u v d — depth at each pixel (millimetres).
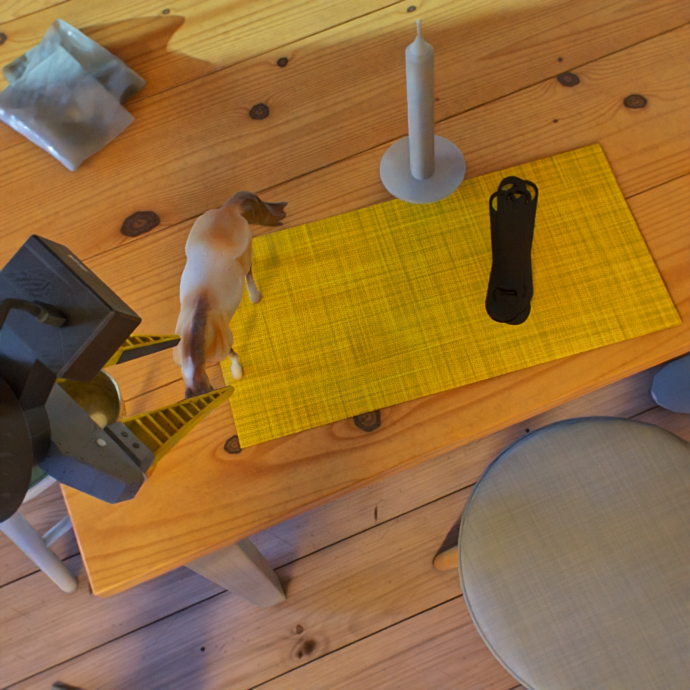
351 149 928
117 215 916
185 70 975
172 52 984
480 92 944
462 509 1542
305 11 993
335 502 1559
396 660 1464
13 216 922
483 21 975
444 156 888
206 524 800
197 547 794
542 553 1026
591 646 989
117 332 500
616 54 950
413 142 836
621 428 1075
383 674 1458
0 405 493
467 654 1461
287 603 1504
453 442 815
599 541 1027
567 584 1013
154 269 892
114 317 486
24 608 1527
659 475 1050
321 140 934
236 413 833
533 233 880
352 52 971
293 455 818
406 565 1515
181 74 973
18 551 1560
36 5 1016
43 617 1520
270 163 928
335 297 868
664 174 897
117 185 929
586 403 1596
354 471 809
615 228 877
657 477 1049
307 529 1545
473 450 1577
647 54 948
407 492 1558
